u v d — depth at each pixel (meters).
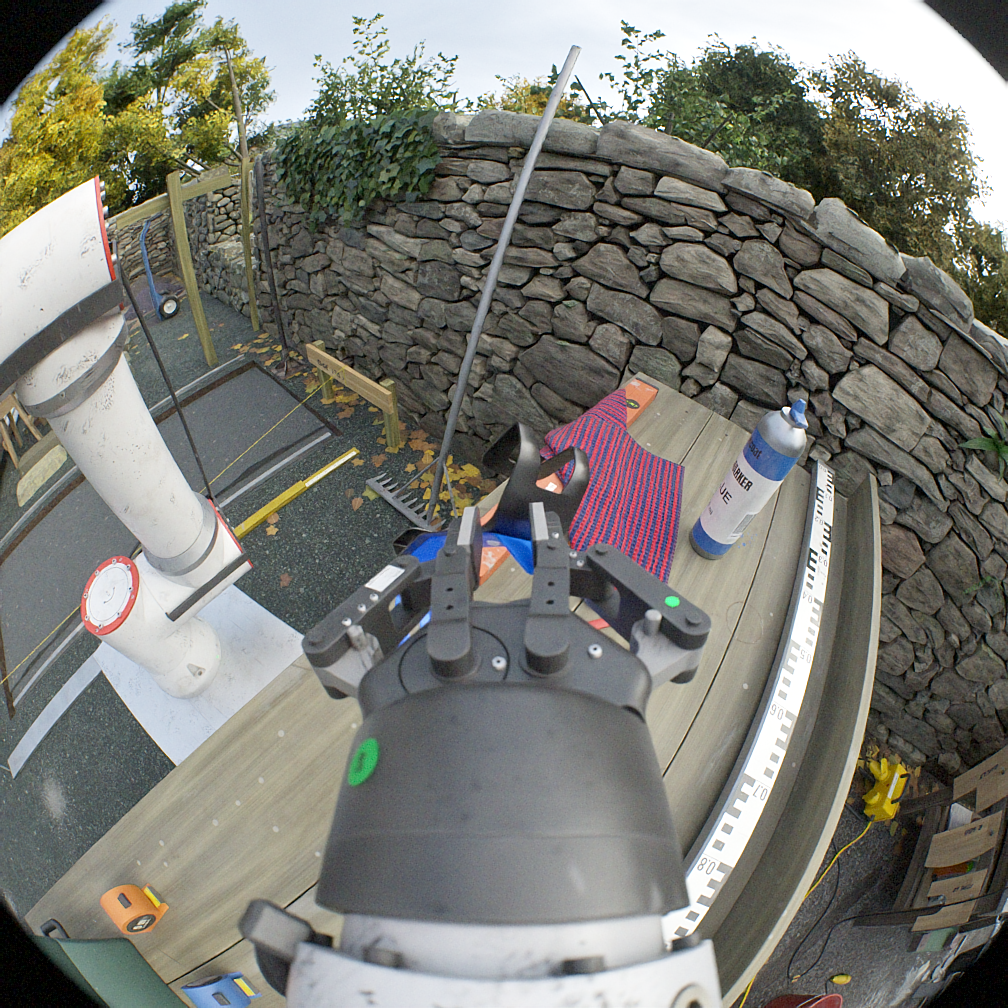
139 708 0.397
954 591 0.662
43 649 0.827
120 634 0.306
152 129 3.825
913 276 0.463
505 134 0.853
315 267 1.743
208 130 5.934
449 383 1.629
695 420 0.787
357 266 1.548
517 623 0.121
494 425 1.597
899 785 0.722
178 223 1.375
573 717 0.065
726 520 0.490
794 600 0.489
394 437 1.744
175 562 0.351
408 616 0.153
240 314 2.729
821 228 0.561
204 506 0.395
